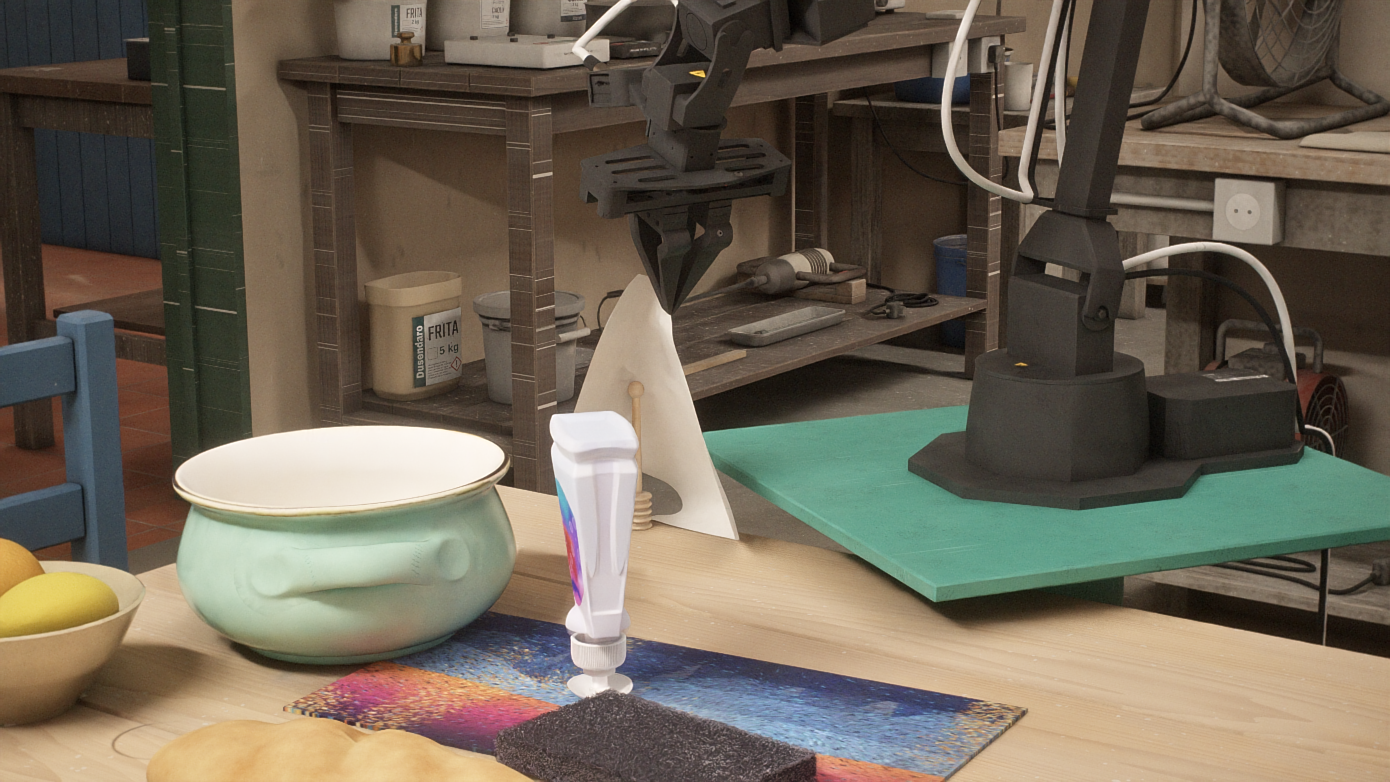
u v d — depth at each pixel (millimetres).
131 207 7433
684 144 1583
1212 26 3201
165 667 1445
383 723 1343
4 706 1335
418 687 1401
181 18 4382
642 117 4436
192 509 1456
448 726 1338
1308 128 3248
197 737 1186
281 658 1443
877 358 5900
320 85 4426
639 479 1729
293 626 1395
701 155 1593
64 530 1878
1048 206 1716
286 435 1564
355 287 4539
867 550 1565
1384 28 3593
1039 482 1683
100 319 1869
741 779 1210
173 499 4640
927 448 1781
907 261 6438
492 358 4538
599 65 1676
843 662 1448
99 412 1879
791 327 5125
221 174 4395
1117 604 1745
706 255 1633
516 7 4785
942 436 1817
